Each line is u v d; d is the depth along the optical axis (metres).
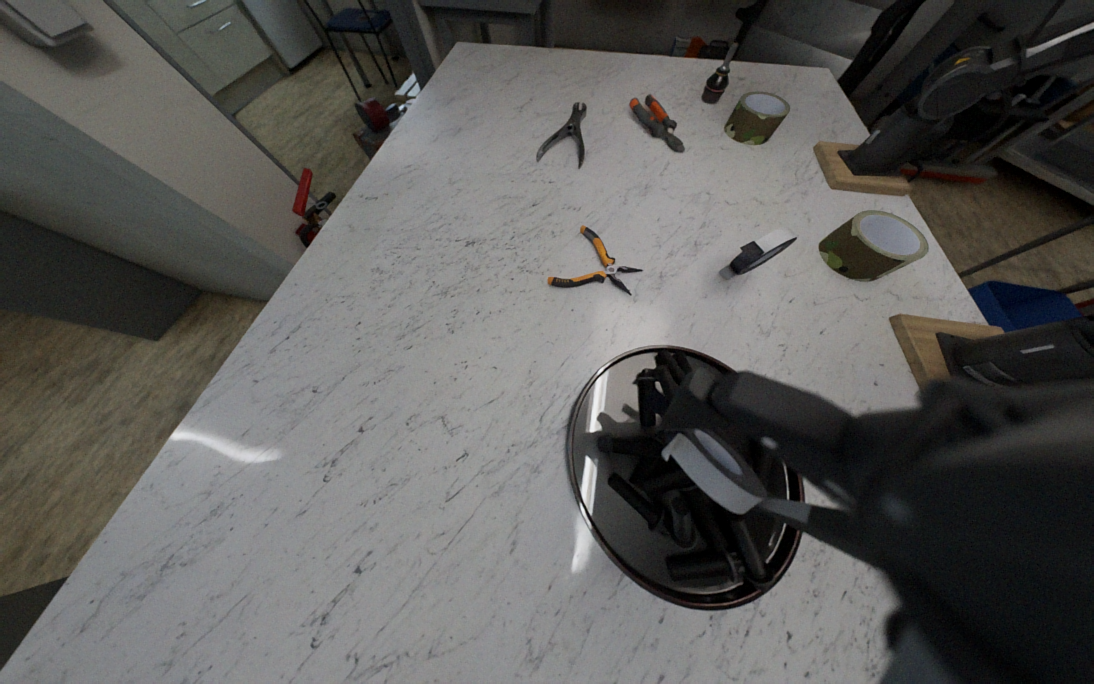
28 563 0.905
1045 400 0.064
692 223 0.442
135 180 0.477
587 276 0.380
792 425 0.108
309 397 0.321
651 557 0.249
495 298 0.380
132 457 1.043
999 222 1.568
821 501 0.273
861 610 0.237
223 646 0.230
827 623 0.234
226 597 0.244
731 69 0.676
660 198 0.469
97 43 0.385
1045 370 0.261
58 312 1.004
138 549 0.259
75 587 0.247
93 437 1.075
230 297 1.360
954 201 1.647
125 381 1.174
